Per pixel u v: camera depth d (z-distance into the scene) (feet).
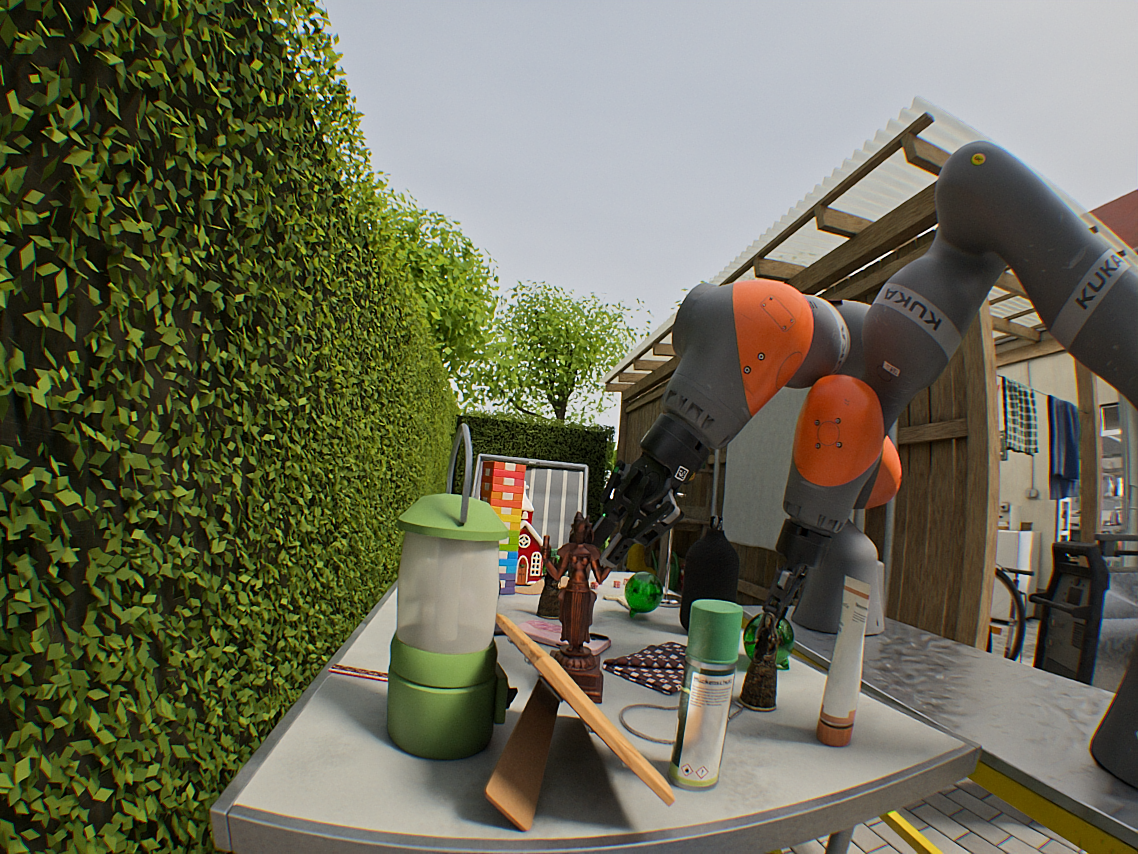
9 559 1.014
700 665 1.104
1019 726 1.287
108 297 1.577
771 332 1.537
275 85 2.588
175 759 2.096
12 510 1.047
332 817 0.782
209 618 2.703
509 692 1.314
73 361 1.284
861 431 1.762
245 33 2.035
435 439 14.540
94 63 1.079
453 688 1.136
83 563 1.521
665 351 15.457
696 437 1.677
